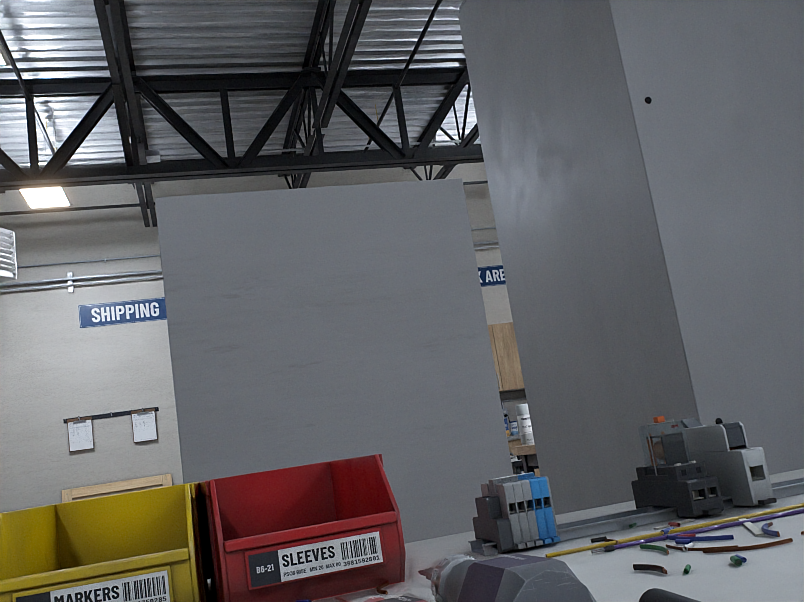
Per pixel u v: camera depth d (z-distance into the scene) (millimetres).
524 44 1578
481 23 1774
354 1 4839
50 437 7850
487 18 1740
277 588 449
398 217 1079
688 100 1265
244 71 6638
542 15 1492
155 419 8093
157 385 8191
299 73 6630
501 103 1714
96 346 8128
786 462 1172
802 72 1333
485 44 1765
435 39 6608
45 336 8032
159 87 6387
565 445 1584
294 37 6296
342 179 9141
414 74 6958
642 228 1244
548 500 539
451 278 1079
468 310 1075
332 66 5598
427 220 1088
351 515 590
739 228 1238
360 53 6636
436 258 1080
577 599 260
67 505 597
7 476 7688
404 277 1063
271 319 1009
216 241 1013
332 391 1009
